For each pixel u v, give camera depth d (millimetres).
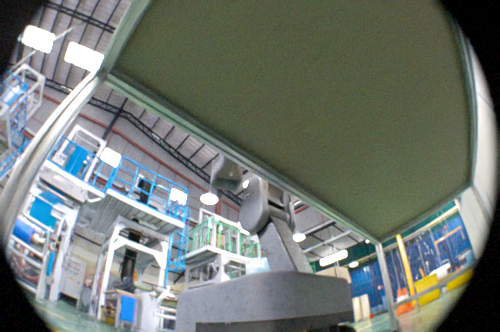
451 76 461
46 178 3114
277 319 474
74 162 4004
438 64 444
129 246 4517
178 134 12131
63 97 8553
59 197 3296
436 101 541
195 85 545
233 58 495
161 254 4924
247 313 507
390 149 708
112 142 9850
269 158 737
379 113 598
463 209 1821
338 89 549
